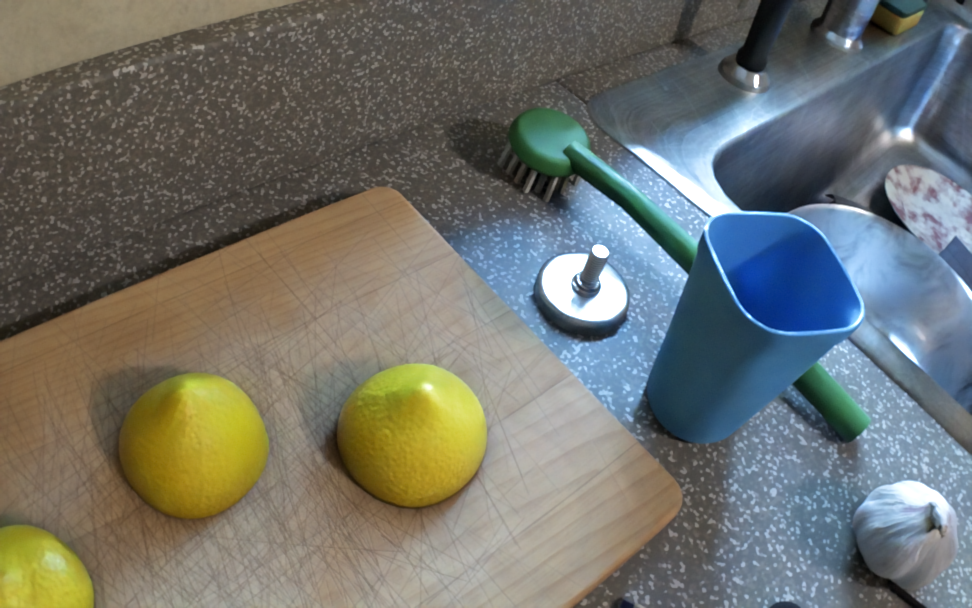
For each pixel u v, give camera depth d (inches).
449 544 9.77
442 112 18.01
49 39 11.03
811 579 10.69
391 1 14.51
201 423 9.20
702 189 17.67
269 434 10.59
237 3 13.13
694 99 20.74
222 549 9.18
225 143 14.14
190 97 12.85
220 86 13.15
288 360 11.59
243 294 12.40
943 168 35.55
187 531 9.27
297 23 13.37
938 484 12.27
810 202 30.73
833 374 14.06
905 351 23.63
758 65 21.41
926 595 10.51
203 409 9.26
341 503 9.98
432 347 12.22
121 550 8.87
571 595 9.41
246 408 9.90
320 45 14.08
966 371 20.77
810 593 10.50
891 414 13.46
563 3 18.18
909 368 14.30
